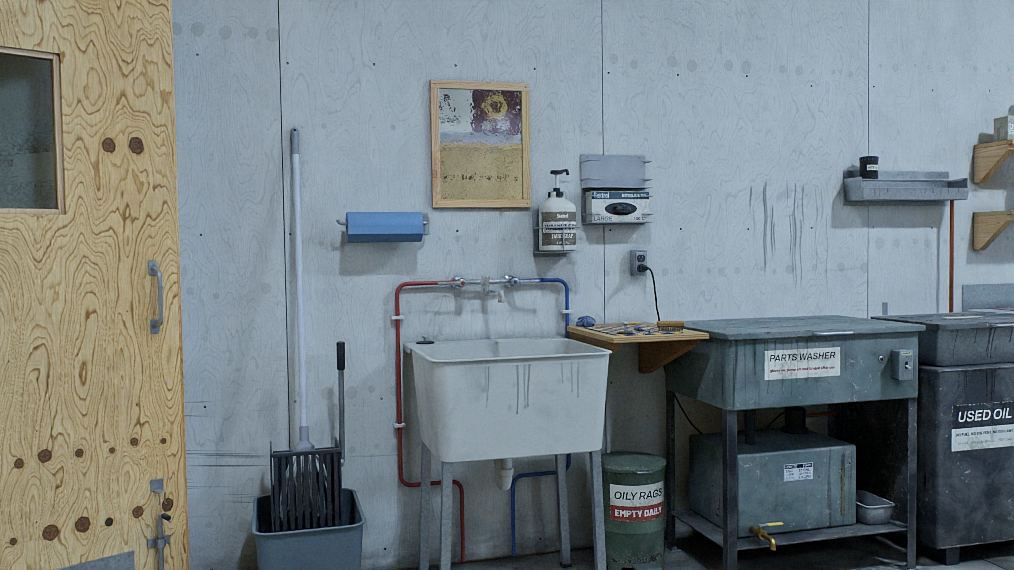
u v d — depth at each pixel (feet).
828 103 12.021
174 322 8.922
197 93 9.825
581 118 11.065
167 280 8.863
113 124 8.465
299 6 10.086
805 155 11.956
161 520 8.798
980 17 12.643
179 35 9.751
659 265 11.433
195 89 9.818
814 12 11.906
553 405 9.197
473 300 10.779
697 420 11.671
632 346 11.375
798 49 11.862
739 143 11.678
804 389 9.912
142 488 8.736
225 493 10.077
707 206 11.587
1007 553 10.973
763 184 11.799
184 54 9.772
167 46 8.810
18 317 7.929
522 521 11.064
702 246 11.590
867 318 12.341
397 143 10.452
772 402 9.807
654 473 10.298
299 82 10.119
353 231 9.891
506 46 10.765
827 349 9.971
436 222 10.617
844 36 12.047
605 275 11.235
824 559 10.857
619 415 11.364
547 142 10.956
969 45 12.610
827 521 10.448
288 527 9.933
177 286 8.936
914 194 11.971
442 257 10.653
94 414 8.403
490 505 10.942
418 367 9.736
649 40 11.271
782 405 9.844
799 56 11.870
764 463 10.185
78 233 8.267
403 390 10.589
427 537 10.228
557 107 10.973
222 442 10.046
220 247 9.956
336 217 10.293
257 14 9.965
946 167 12.586
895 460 11.117
